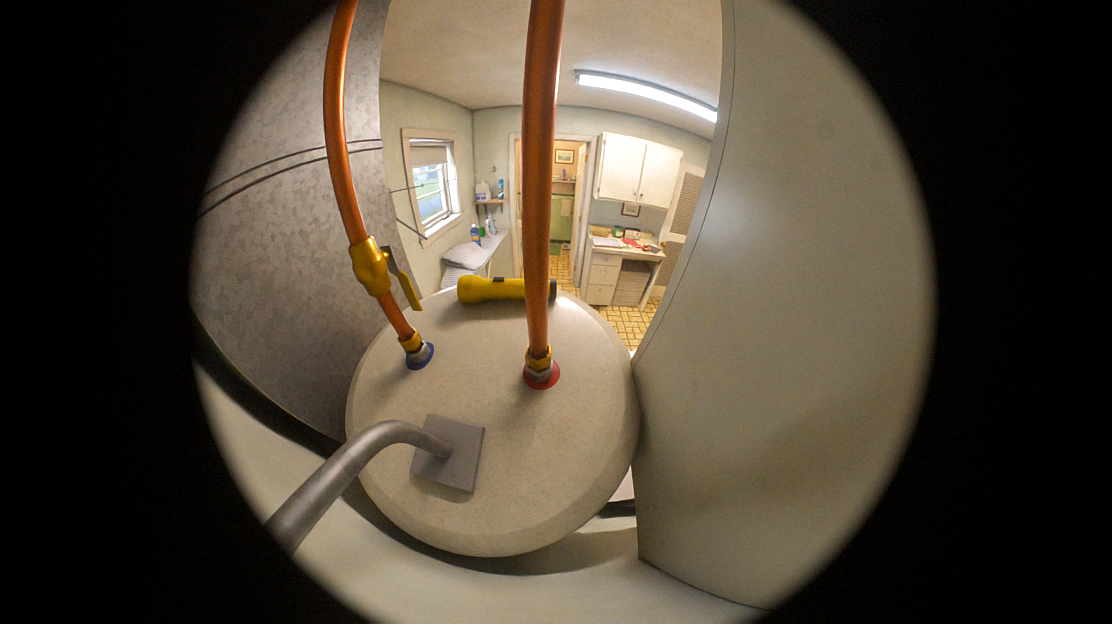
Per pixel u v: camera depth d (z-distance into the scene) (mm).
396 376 227
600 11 218
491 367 265
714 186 120
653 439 189
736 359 101
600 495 152
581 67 695
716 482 81
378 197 362
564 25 318
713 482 84
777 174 60
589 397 245
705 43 228
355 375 214
